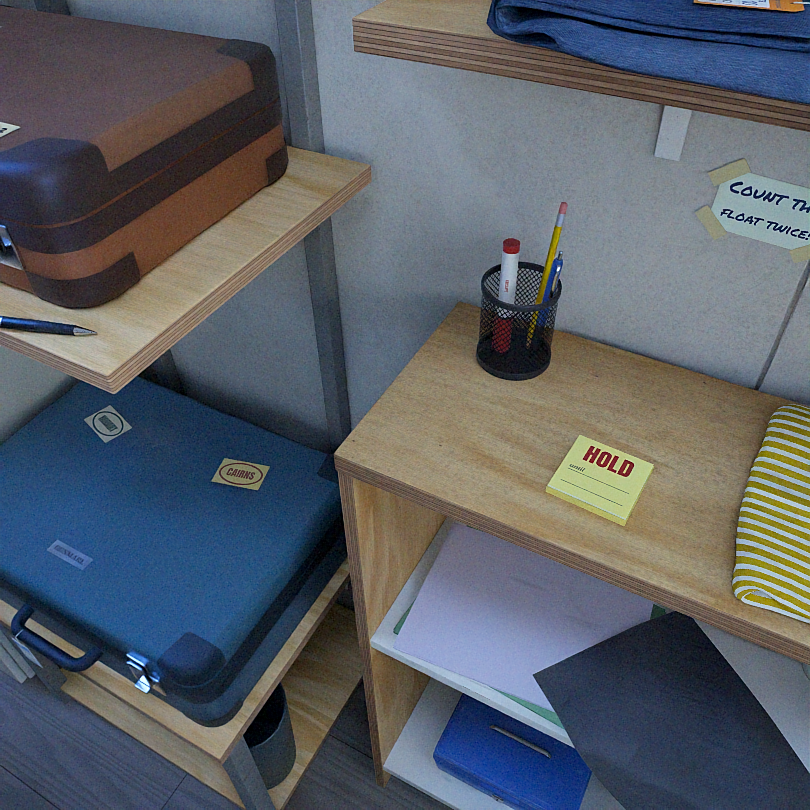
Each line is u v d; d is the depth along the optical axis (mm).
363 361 1063
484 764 1185
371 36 466
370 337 1024
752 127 617
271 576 958
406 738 1299
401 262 908
